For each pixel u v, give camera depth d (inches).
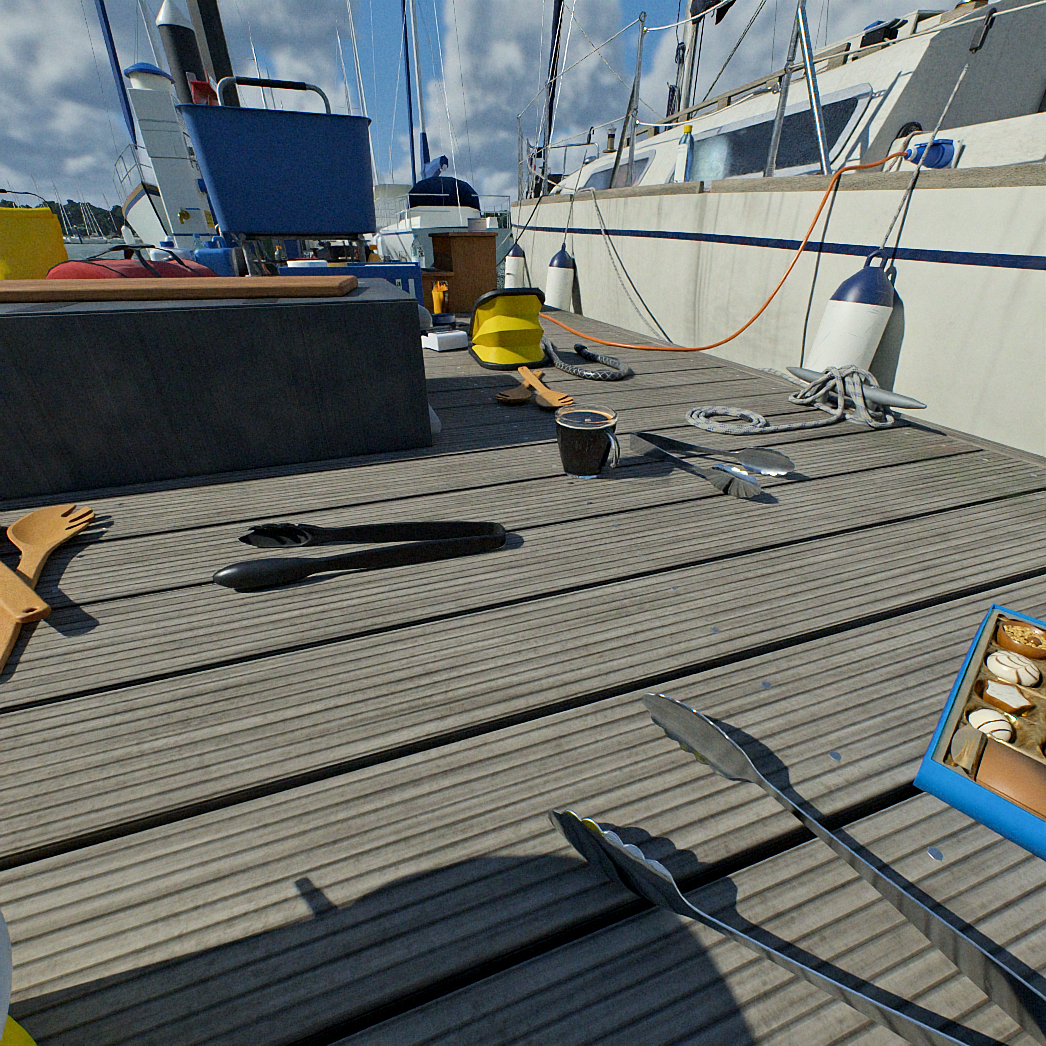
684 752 12.68
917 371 50.40
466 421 35.83
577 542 21.49
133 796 11.71
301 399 27.49
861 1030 8.23
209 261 103.74
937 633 16.47
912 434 33.27
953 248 44.87
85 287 25.55
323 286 27.23
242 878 10.20
